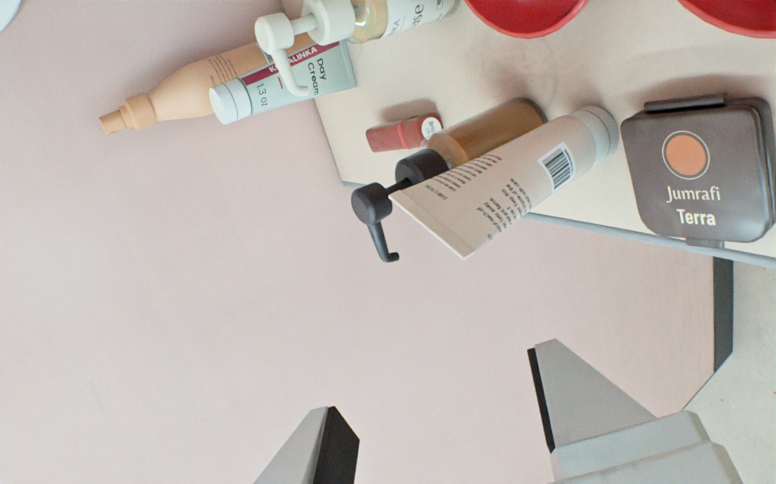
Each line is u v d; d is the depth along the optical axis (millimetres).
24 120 377
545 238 727
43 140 387
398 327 617
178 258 465
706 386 1297
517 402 765
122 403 460
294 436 121
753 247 220
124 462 470
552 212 317
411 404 651
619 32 227
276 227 511
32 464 424
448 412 690
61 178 400
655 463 57
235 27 452
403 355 629
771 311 1059
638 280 884
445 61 331
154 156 437
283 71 257
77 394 437
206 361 498
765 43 179
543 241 726
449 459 710
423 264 619
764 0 160
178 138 445
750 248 222
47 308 412
